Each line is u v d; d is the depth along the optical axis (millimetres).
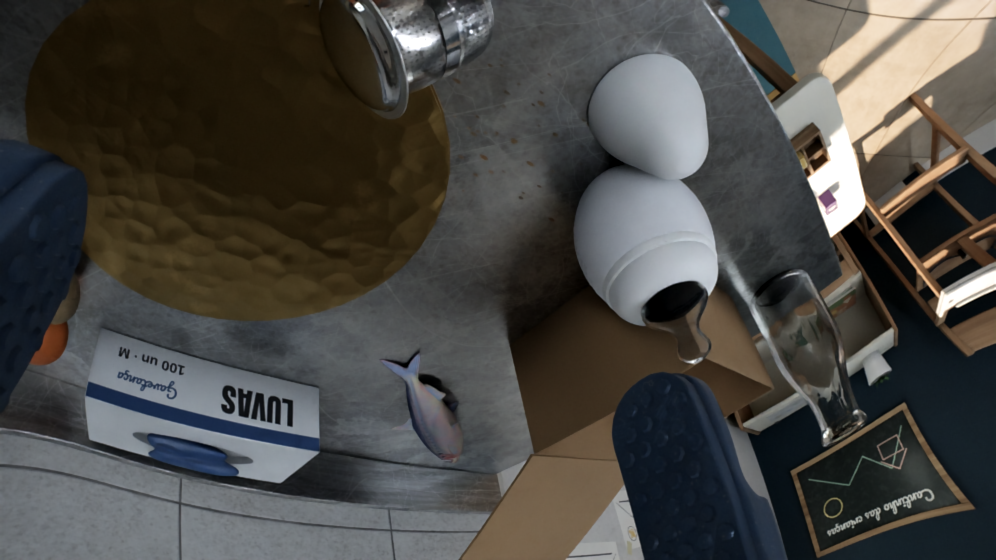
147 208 252
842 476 1634
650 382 87
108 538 358
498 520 418
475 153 282
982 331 1259
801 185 347
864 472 1557
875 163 1630
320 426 548
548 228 344
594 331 388
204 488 481
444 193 293
